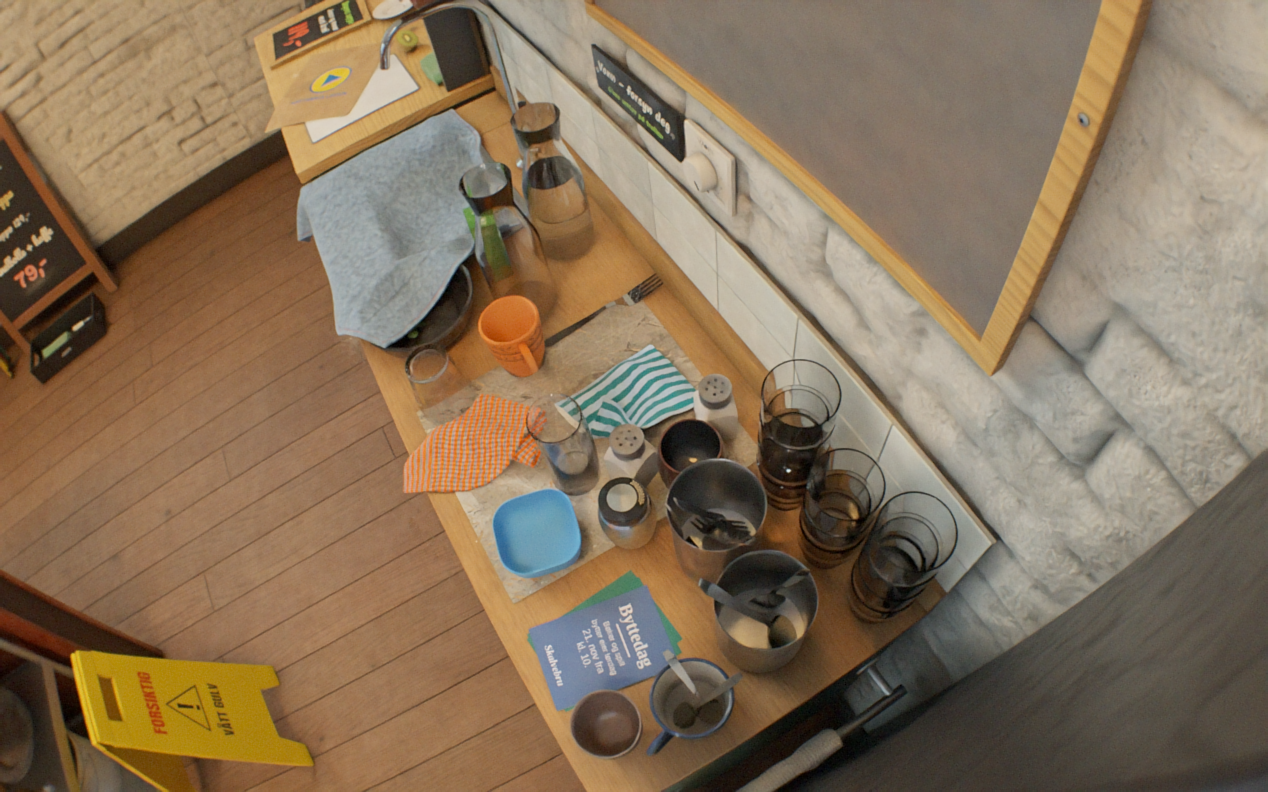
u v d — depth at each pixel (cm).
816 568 84.9
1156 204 31.6
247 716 151.0
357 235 121.1
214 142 261.1
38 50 181.8
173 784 136.8
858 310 67.7
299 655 175.1
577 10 88.5
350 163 127.7
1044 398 48.5
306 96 149.0
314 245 252.4
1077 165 32.9
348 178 127.1
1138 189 32.3
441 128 129.5
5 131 188.5
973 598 72.8
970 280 47.4
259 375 224.1
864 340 69.7
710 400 86.6
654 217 100.2
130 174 245.4
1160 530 41.7
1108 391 41.6
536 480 94.3
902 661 103.0
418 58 150.6
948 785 22.1
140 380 230.7
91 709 109.1
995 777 17.9
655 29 68.6
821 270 71.3
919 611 80.6
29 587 128.1
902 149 46.7
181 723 130.0
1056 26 29.4
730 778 152.0
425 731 163.2
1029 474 54.3
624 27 73.8
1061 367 45.7
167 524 198.9
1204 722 8.9
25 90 188.5
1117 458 43.6
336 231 122.4
